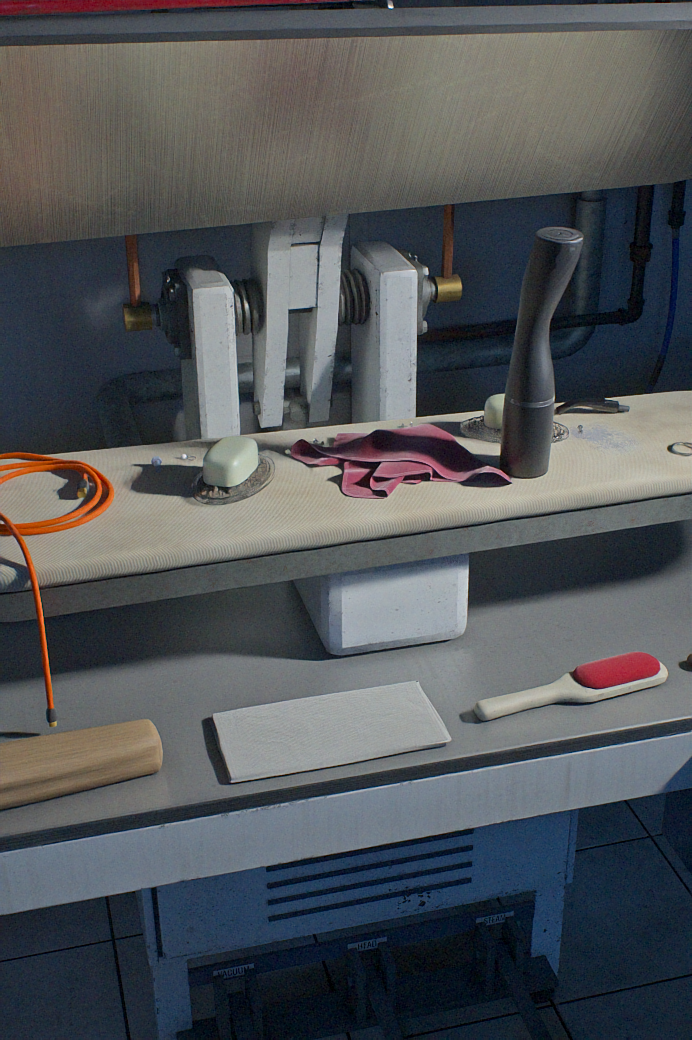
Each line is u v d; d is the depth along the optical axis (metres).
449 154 1.629
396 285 1.888
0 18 1.370
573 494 1.561
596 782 1.505
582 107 1.606
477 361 2.394
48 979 2.233
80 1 1.324
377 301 1.901
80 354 2.303
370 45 1.446
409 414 1.981
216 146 1.531
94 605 1.451
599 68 1.553
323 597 1.576
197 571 1.468
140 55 1.390
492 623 1.678
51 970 2.251
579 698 1.516
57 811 1.367
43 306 2.251
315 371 1.986
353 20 1.454
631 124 1.652
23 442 2.345
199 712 1.517
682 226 2.488
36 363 2.290
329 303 1.907
